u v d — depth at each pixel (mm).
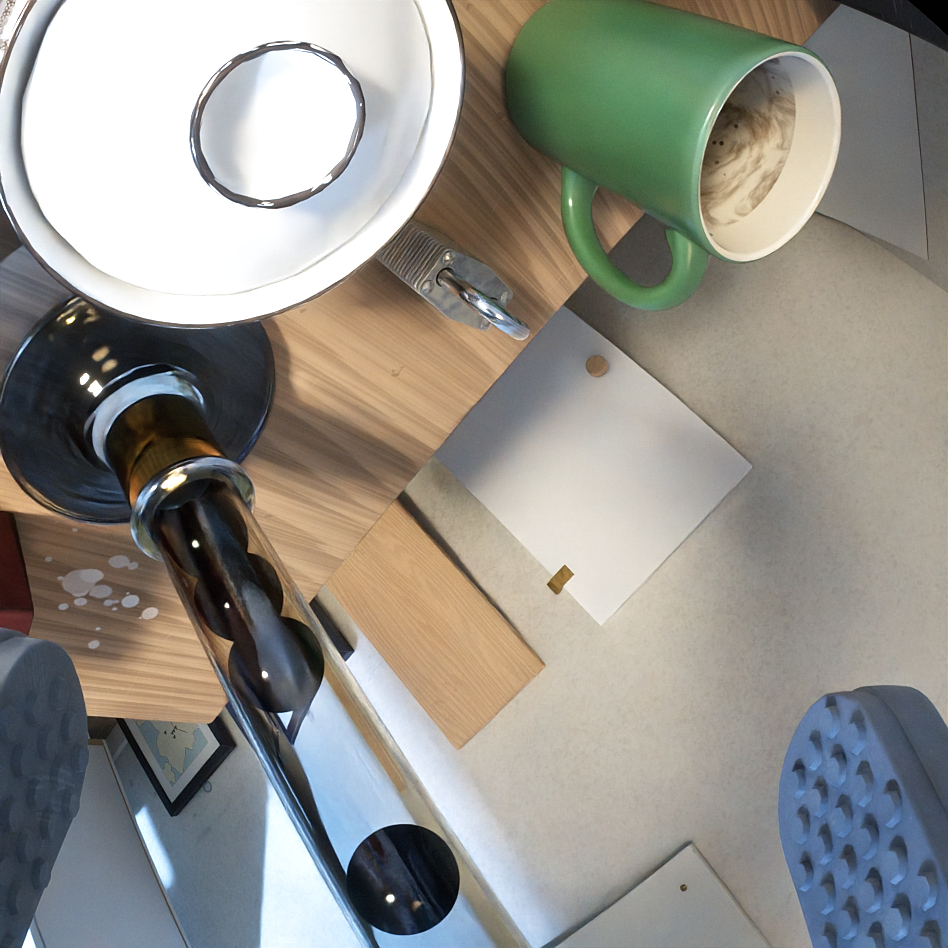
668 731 911
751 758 840
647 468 948
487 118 229
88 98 110
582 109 193
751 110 207
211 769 1387
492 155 243
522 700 1045
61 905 1147
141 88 112
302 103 126
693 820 870
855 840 53
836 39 474
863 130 578
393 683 1186
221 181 130
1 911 50
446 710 1089
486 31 200
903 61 442
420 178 168
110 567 293
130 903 1259
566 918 944
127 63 108
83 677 330
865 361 814
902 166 585
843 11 434
